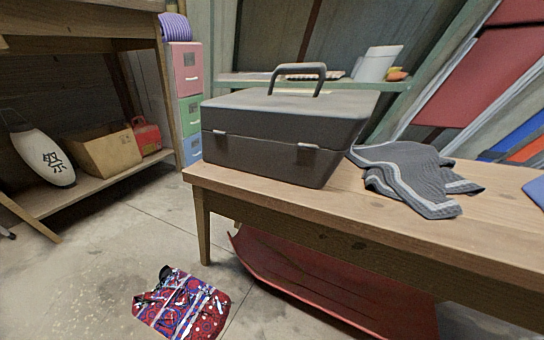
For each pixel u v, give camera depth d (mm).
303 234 355
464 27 776
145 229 985
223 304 628
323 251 358
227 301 639
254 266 758
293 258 792
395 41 890
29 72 824
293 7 987
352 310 629
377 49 766
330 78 901
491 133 926
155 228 987
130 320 642
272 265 776
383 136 1153
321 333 586
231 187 355
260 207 367
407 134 1089
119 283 751
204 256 711
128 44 944
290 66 305
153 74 1083
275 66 1199
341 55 1014
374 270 323
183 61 1011
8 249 921
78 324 640
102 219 1064
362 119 225
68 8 585
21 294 735
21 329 636
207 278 750
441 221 252
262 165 345
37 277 791
